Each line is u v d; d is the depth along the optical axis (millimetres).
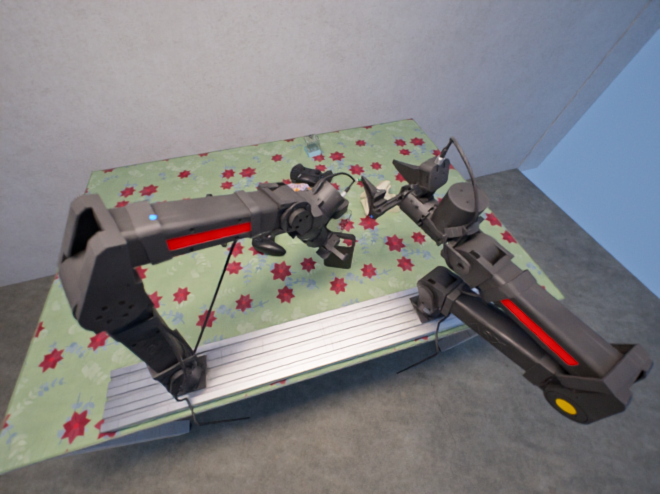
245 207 328
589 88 1624
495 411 1189
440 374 1277
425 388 1243
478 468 1077
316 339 602
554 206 1903
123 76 914
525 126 1756
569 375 345
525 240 1731
